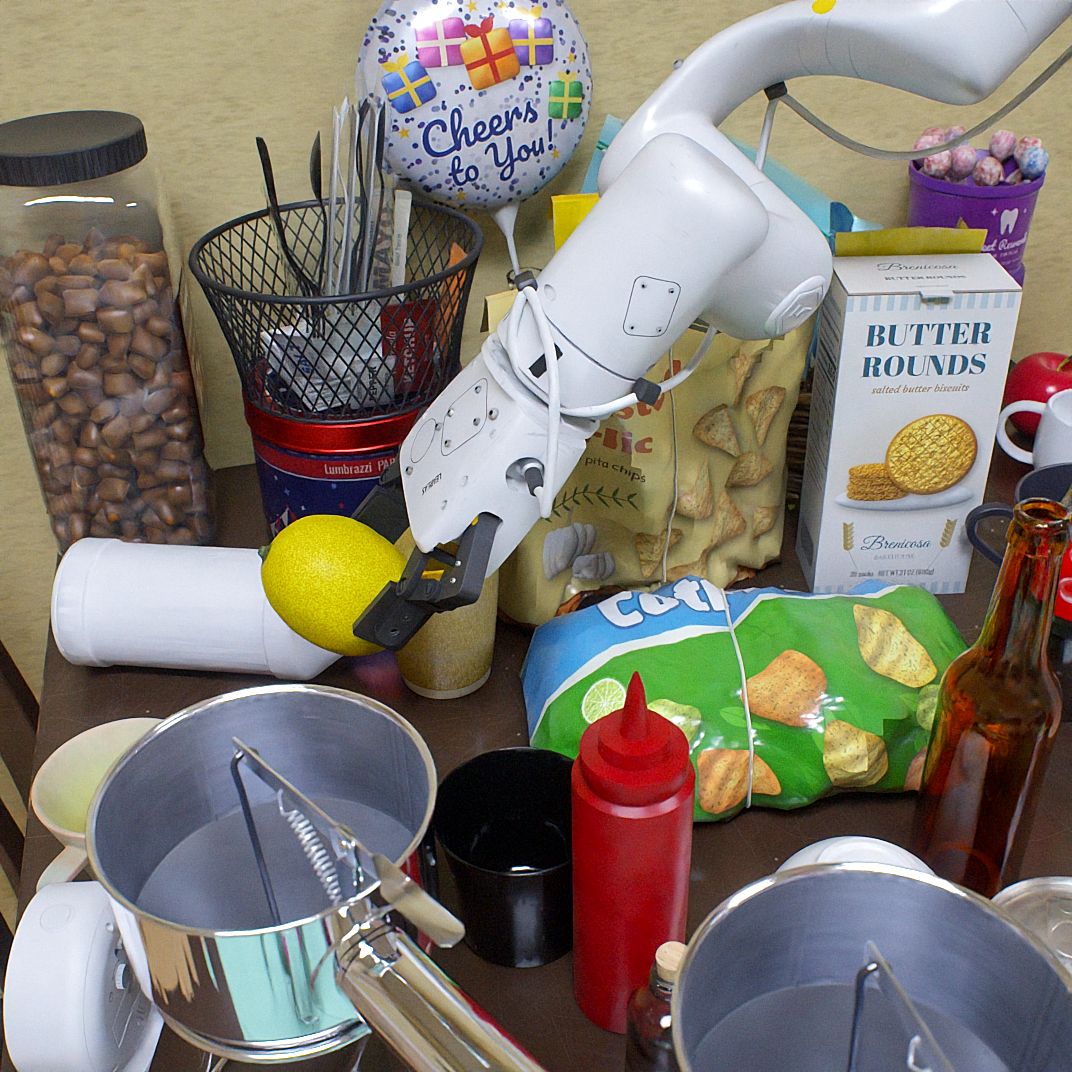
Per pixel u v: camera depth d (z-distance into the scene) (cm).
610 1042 61.4
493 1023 41.9
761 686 72.5
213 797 53.8
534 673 79.5
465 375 68.4
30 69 92.7
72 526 95.8
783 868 63.6
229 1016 44.4
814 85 108.9
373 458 90.1
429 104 93.3
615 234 59.1
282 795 45.1
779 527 92.9
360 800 54.9
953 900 42.4
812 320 84.4
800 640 73.8
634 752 53.1
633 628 76.4
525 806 68.2
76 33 92.2
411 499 68.0
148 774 50.4
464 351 113.9
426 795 49.6
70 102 94.6
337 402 89.7
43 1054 55.2
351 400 88.5
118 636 82.0
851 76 68.8
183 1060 61.0
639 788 52.8
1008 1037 42.7
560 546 87.6
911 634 75.1
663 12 102.4
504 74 93.9
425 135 94.3
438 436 67.6
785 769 70.4
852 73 67.9
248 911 55.3
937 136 108.4
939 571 91.1
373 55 92.6
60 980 55.0
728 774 70.6
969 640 87.5
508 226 102.3
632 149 66.4
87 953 55.7
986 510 86.0
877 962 37.7
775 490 90.2
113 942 57.2
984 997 43.2
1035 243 123.3
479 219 107.7
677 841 55.1
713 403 83.6
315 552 68.8
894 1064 46.2
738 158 66.3
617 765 53.5
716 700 72.1
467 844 67.1
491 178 97.4
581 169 107.7
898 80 65.7
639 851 54.4
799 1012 46.5
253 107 98.2
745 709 72.1
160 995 45.5
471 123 94.6
